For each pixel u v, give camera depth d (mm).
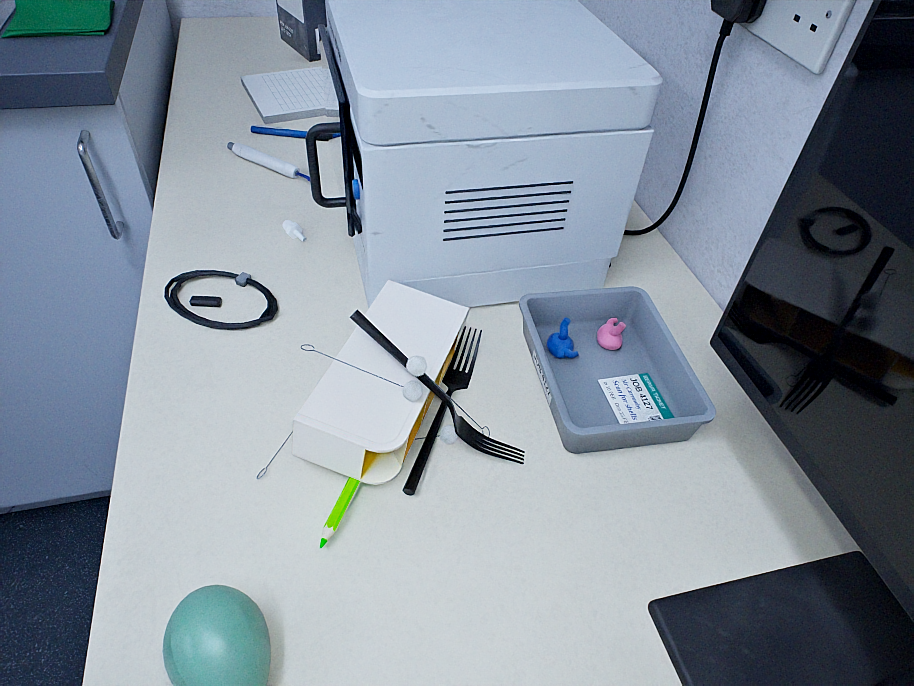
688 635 425
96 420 1081
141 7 929
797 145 561
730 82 634
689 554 480
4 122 723
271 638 419
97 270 883
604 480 523
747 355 434
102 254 867
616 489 517
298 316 638
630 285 707
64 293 895
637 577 465
